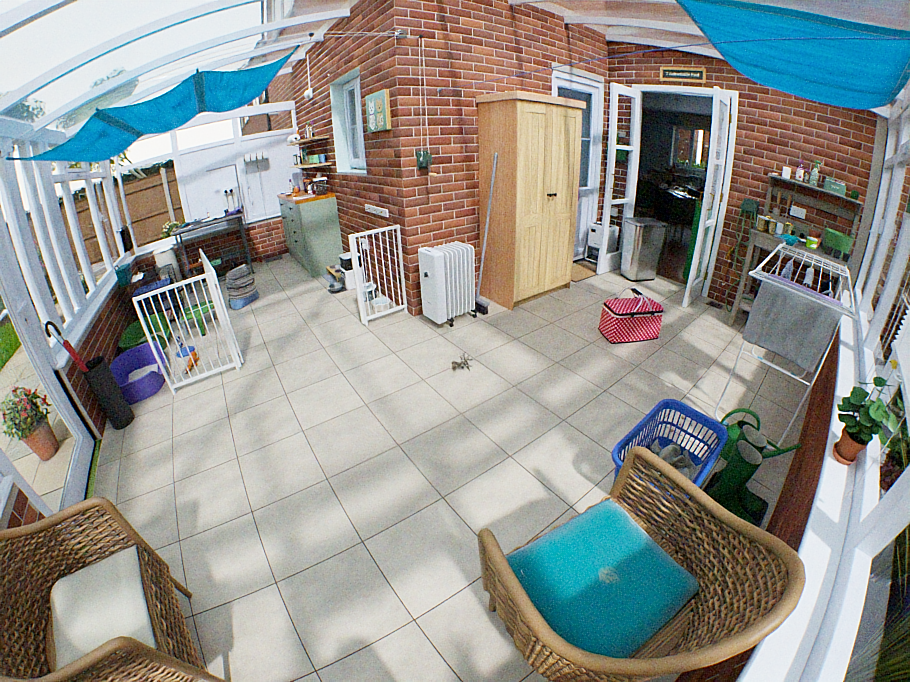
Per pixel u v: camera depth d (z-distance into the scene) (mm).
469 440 1838
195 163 3793
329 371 2395
